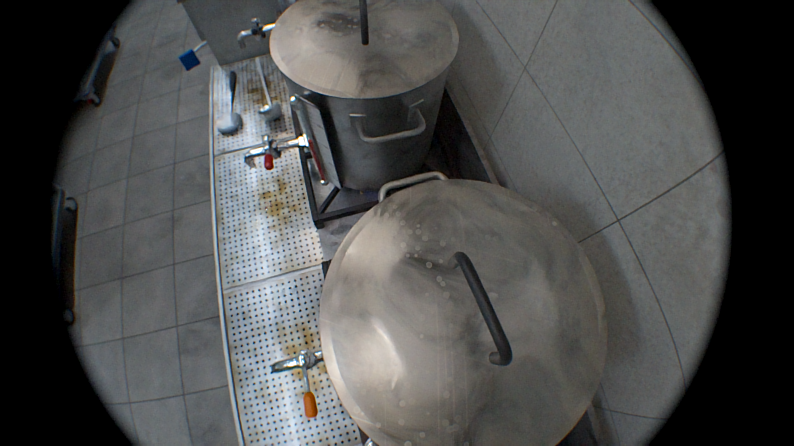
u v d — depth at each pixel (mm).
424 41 494
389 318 320
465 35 651
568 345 315
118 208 1448
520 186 607
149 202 1466
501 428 284
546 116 476
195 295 1295
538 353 308
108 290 1282
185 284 1312
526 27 455
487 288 333
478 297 285
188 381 1155
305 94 485
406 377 299
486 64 605
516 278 339
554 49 414
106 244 1370
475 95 688
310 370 789
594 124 385
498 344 270
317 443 719
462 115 700
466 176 752
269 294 863
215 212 954
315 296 865
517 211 380
